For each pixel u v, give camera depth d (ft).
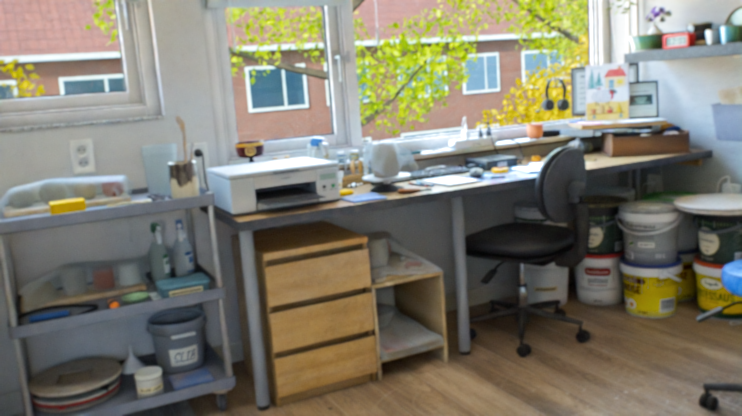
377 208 8.886
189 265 9.241
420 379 9.306
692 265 11.441
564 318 10.244
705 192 11.678
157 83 9.654
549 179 9.342
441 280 9.584
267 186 8.598
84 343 9.476
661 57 11.054
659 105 12.269
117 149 9.359
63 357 9.381
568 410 8.159
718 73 11.156
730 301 10.479
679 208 10.432
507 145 11.705
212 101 10.010
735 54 9.921
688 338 10.017
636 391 8.508
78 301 8.490
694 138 11.723
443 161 11.602
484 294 12.240
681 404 8.103
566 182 9.584
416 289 10.236
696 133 11.675
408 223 11.454
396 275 9.320
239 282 9.624
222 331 8.511
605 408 8.141
